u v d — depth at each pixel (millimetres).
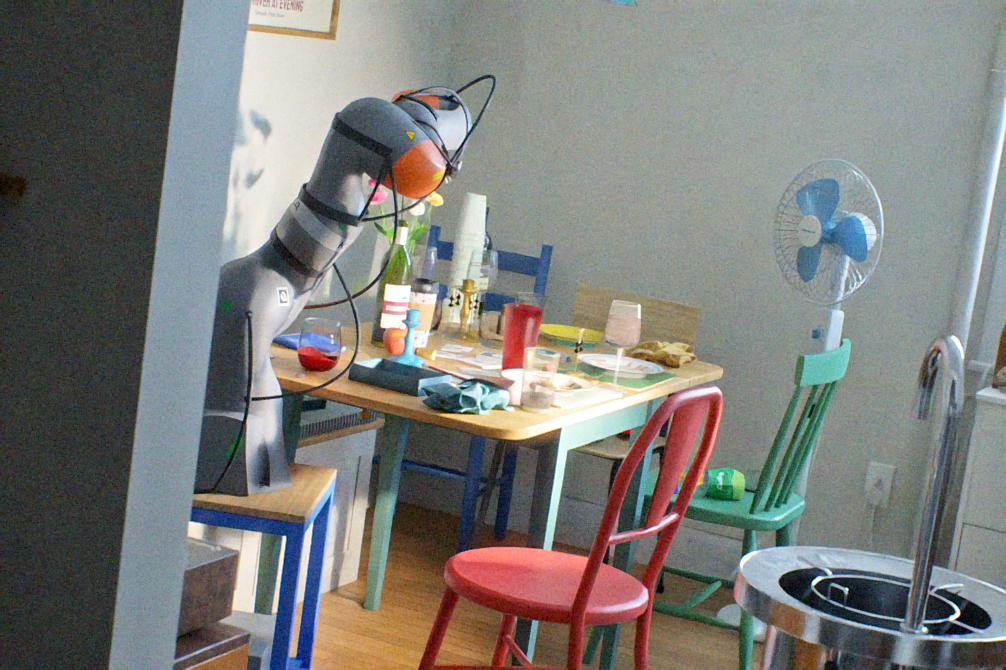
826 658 2568
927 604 2787
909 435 5403
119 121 1947
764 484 4589
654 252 5683
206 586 2500
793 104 5465
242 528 3640
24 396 2029
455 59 5908
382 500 4916
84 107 1964
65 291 1994
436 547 5641
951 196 5296
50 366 2011
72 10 1960
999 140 5141
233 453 3569
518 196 5857
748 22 5501
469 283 4703
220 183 2023
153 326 1964
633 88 5668
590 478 5833
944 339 2547
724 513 4607
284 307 3729
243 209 5030
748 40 5505
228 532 4560
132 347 1964
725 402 5628
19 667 2062
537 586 3779
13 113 2004
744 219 5556
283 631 3664
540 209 5829
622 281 5734
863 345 5437
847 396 5470
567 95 5759
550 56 5772
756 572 2744
